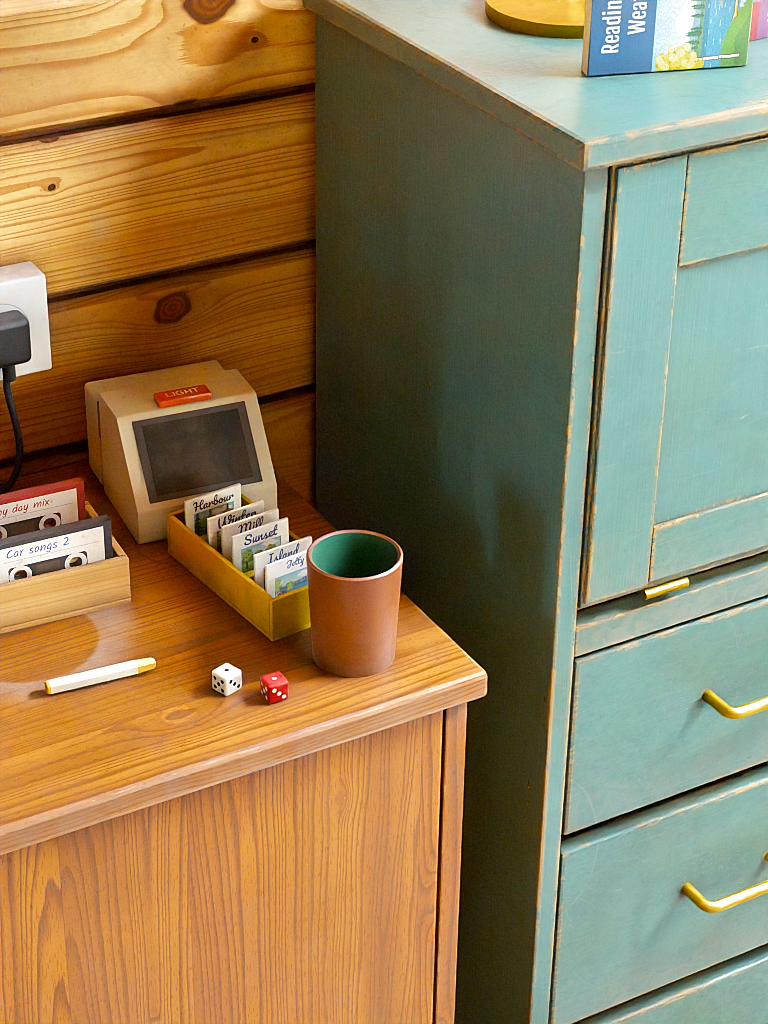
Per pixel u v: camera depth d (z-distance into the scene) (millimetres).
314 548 1539
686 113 1463
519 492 1626
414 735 1562
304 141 1801
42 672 1546
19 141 1685
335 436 1889
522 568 1651
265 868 1547
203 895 1528
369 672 1546
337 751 1530
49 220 1715
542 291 1527
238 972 1582
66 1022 1517
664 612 1684
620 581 1636
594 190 1454
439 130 1600
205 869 1518
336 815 1559
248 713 1507
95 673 1527
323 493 1940
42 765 1452
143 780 1440
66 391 1796
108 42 1672
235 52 1731
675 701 1738
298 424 1933
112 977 1520
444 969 1698
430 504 1760
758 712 1798
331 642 1534
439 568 1774
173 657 1564
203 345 1844
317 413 1910
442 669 1556
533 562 1634
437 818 1614
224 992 1584
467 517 1709
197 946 1548
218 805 1496
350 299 1798
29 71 1650
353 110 1711
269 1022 1623
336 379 1859
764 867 1900
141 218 1757
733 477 1652
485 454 1658
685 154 1475
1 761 1456
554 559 1604
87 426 1779
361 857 1592
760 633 1752
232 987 1586
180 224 1778
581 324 1503
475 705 1777
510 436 1618
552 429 1561
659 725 1741
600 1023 1893
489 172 1552
